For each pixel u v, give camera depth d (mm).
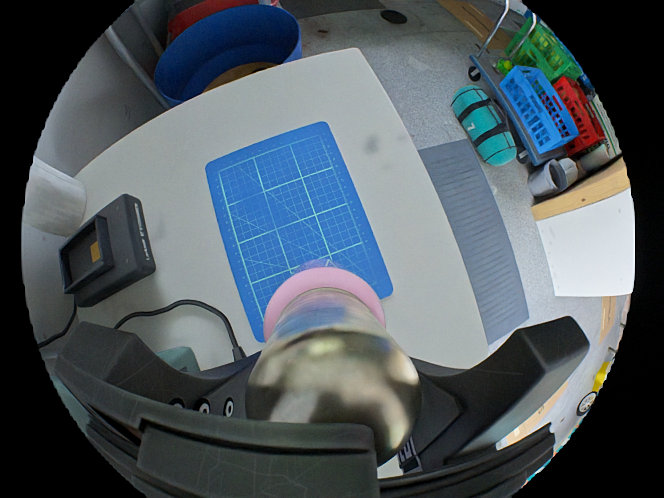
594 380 957
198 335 276
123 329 272
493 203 1081
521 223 1080
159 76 478
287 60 463
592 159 877
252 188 297
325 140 307
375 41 1195
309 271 121
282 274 285
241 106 315
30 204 142
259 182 298
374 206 301
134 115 668
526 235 1073
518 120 974
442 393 58
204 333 277
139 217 270
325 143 306
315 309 74
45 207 189
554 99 910
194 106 314
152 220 292
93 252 239
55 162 276
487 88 1184
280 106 316
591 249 725
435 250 297
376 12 1241
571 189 887
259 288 282
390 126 316
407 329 284
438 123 1130
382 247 295
